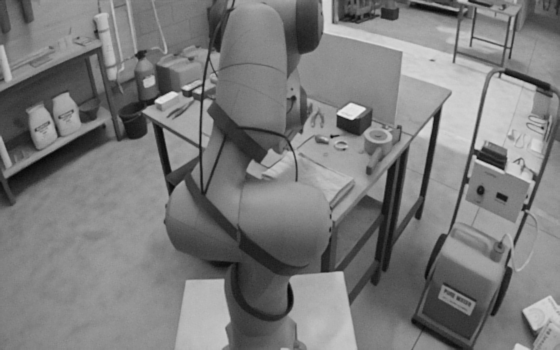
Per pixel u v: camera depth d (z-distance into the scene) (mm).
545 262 1852
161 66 3615
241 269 572
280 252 474
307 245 471
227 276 583
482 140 2980
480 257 1356
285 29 580
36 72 2335
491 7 3977
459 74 4262
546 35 6482
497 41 5673
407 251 2033
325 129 1488
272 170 1256
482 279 1298
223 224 470
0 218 2346
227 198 478
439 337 1579
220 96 501
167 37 3823
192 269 1990
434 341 1565
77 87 3149
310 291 834
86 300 1797
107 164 2888
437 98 1716
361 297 1805
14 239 2165
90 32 3071
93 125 2941
